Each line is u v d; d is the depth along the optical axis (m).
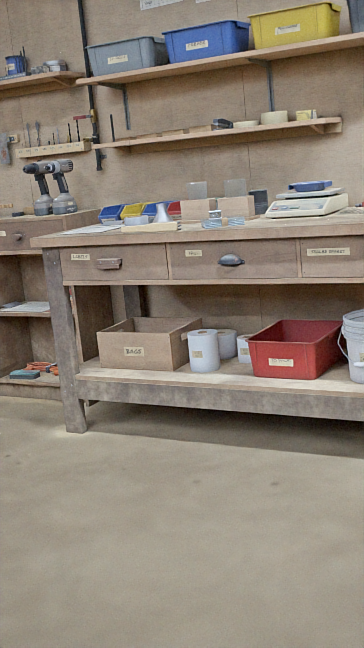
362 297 3.300
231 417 3.422
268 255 2.788
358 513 2.429
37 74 3.591
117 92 3.641
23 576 2.253
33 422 3.624
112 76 3.337
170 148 3.553
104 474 2.934
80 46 3.681
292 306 3.463
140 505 2.639
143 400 3.200
